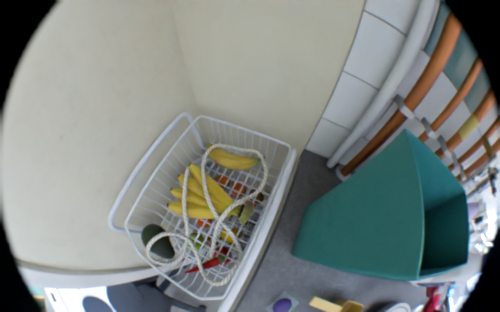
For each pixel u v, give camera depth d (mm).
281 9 117
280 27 144
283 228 251
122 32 96
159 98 249
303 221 242
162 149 322
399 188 59
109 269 192
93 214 161
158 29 150
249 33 168
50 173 66
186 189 291
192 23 168
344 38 117
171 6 132
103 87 123
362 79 146
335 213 140
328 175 303
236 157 362
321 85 199
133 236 286
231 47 201
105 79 120
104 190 185
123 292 417
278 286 197
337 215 134
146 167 288
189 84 312
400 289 138
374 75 129
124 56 128
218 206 292
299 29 136
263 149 433
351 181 130
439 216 73
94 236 160
